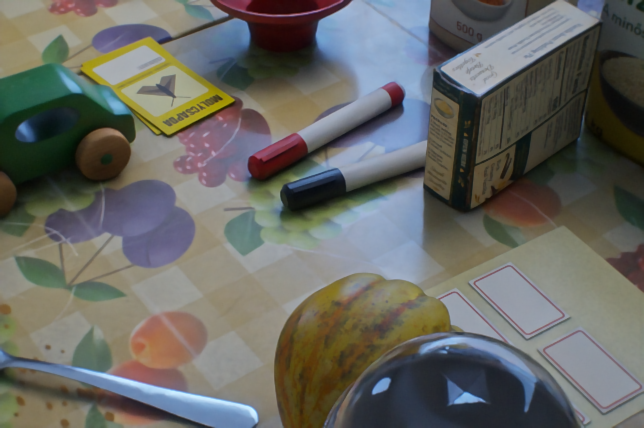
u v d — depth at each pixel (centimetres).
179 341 60.6
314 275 64.3
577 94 70.2
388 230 67.0
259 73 78.8
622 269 64.6
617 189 69.7
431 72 78.9
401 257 65.4
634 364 59.4
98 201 69.0
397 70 79.1
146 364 59.5
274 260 65.2
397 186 70.0
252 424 56.3
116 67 78.9
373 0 85.8
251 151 72.5
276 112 75.5
